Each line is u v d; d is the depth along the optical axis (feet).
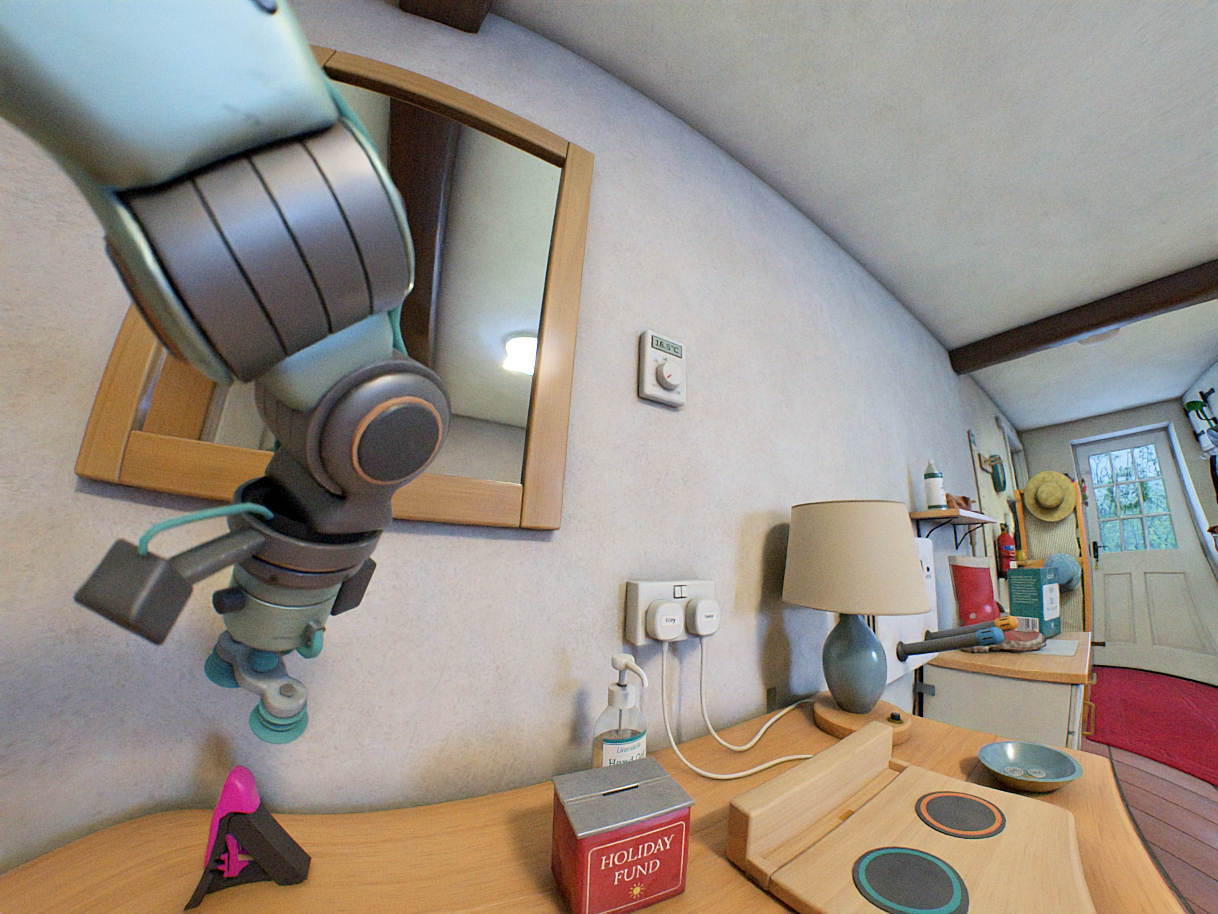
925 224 3.358
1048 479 5.901
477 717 1.242
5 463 0.640
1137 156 1.984
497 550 1.398
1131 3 1.435
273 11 0.174
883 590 1.535
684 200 2.450
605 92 2.272
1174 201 2.238
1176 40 1.545
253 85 0.189
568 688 1.433
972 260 3.691
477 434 1.401
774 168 3.036
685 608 1.663
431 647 1.215
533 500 1.423
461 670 1.249
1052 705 2.028
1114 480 7.122
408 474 0.517
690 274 2.310
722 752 1.490
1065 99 1.759
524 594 1.419
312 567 0.459
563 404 1.568
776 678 2.055
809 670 2.225
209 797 0.745
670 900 0.739
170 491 0.846
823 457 2.733
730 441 2.200
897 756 1.352
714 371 2.244
